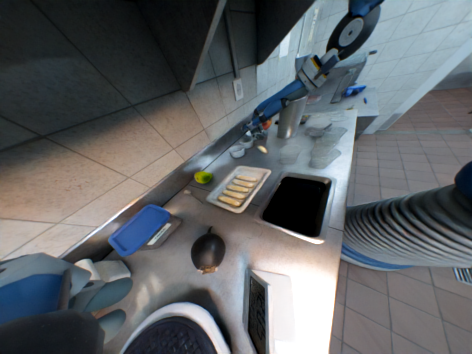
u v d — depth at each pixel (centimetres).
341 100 86.3
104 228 31.3
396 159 129.7
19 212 20.7
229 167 51.5
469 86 193.5
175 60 27.9
